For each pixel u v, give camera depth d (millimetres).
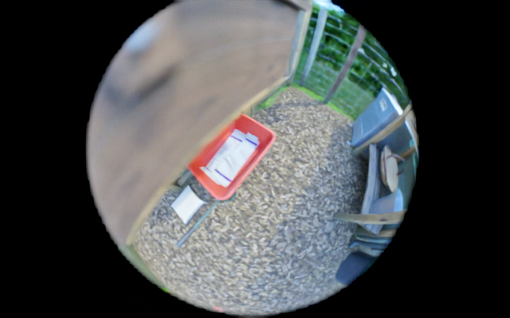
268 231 590
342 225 558
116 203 60
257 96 246
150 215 569
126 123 57
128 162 73
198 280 362
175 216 601
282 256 498
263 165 804
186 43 61
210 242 540
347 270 266
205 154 595
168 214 600
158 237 492
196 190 706
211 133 190
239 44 108
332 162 812
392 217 140
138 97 58
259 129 549
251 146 628
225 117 196
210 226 595
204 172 490
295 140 909
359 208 597
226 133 660
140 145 82
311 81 1342
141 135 79
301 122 1008
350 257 368
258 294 325
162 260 390
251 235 577
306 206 659
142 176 99
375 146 581
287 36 161
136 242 395
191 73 91
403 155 321
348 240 481
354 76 1107
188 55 73
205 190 710
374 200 388
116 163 58
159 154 113
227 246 534
